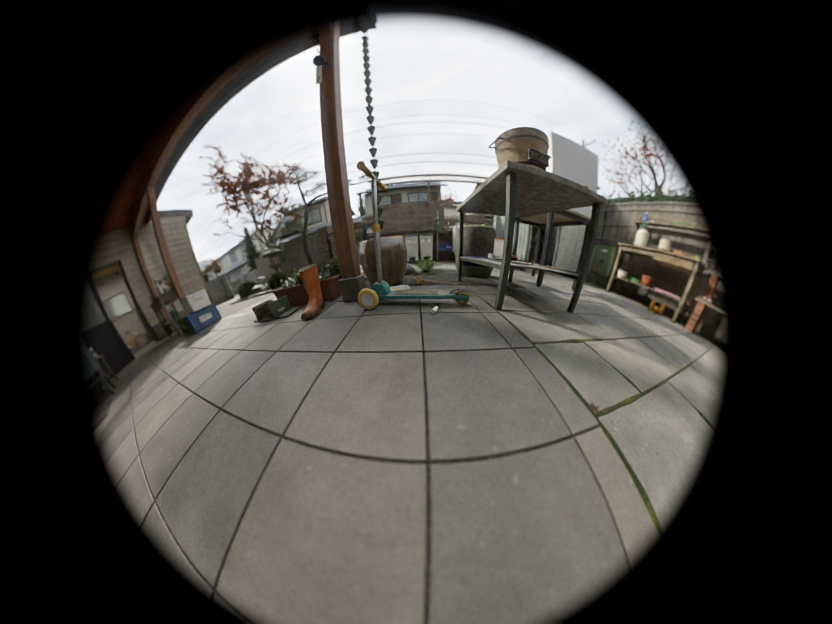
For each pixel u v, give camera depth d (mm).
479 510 123
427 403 297
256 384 347
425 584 55
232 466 148
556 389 261
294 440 225
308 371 397
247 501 110
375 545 97
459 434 228
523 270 2318
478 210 937
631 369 220
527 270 2514
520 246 2265
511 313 642
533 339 444
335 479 171
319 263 4134
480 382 323
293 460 188
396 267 1102
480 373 347
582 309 669
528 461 161
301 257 4016
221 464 142
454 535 102
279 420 255
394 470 187
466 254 1382
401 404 296
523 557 56
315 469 181
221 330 867
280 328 705
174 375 352
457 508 132
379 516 130
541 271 1089
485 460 183
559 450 156
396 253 1038
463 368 370
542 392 265
